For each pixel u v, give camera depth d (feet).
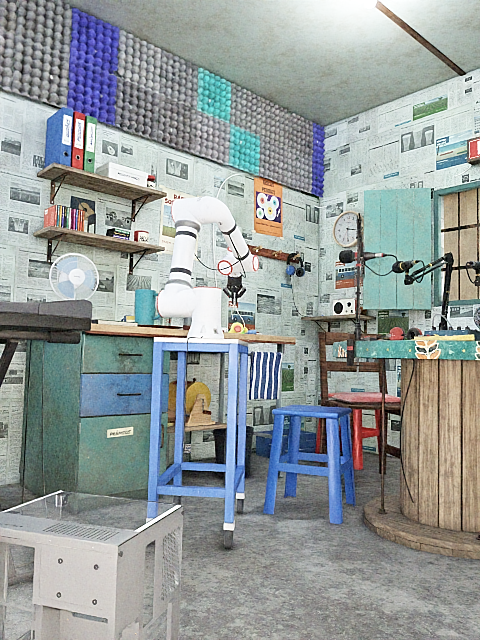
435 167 11.980
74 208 9.096
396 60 11.184
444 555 6.108
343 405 9.255
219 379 11.375
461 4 9.353
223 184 12.138
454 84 11.771
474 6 9.394
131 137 10.552
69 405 7.600
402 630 4.368
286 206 13.535
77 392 7.441
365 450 12.839
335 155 14.145
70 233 8.874
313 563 5.779
